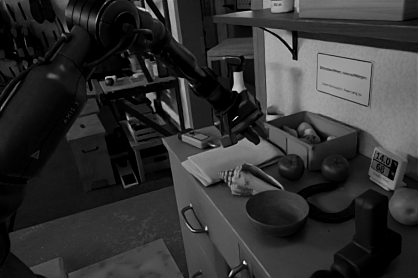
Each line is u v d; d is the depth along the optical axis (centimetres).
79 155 252.3
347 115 94.3
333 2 63.1
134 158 310.8
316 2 67.1
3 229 38.2
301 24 68.4
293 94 116.0
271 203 70.8
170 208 232.8
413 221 62.3
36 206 252.4
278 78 122.3
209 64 212.8
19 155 37.1
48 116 38.1
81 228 222.5
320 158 85.1
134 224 220.5
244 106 70.4
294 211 68.4
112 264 77.8
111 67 270.7
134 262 77.7
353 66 87.7
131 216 229.0
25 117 36.8
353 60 87.3
